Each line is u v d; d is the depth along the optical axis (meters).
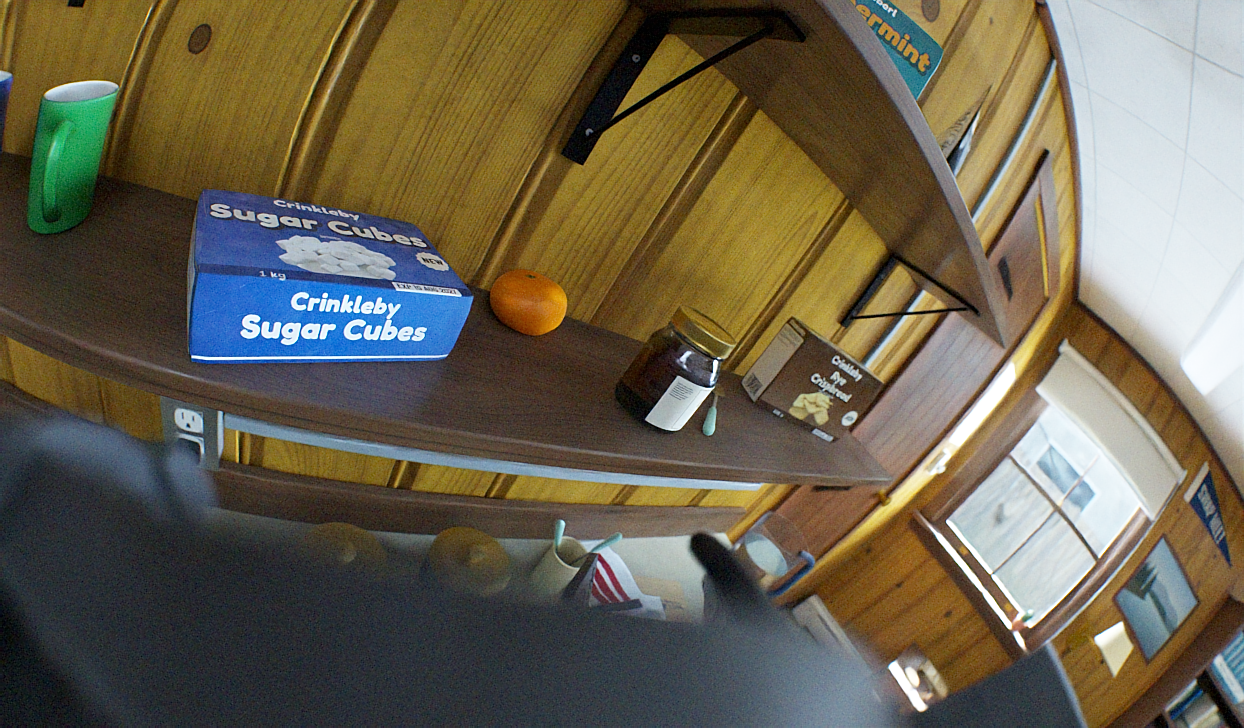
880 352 0.835
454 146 0.341
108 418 0.306
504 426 0.278
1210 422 0.622
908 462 1.469
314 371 0.219
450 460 0.542
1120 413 1.178
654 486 0.793
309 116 0.275
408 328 0.257
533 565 0.671
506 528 0.666
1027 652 1.208
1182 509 0.747
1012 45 0.461
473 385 0.295
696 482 0.817
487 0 0.274
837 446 0.662
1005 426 1.672
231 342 0.177
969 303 0.533
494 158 0.361
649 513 0.807
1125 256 0.834
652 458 0.344
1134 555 0.939
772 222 0.522
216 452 0.366
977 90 0.502
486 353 0.337
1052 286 1.130
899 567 1.925
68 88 0.085
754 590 0.058
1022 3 0.403
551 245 0.435
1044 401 1.565
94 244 0.152
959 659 1.505
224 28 0.192
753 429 0.516
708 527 0.958
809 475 0.499
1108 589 1.004
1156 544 0.832
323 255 0.217
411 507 0.557
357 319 0.226
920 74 0.247
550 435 0.298
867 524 1.791
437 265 0.287
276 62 0.235
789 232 0.543
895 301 0.745
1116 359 1.251
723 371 0.644
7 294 0.069
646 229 0.465
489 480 0.614
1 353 0.151
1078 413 1.366
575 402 0.351
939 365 1.038
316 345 0.217
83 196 0.137
